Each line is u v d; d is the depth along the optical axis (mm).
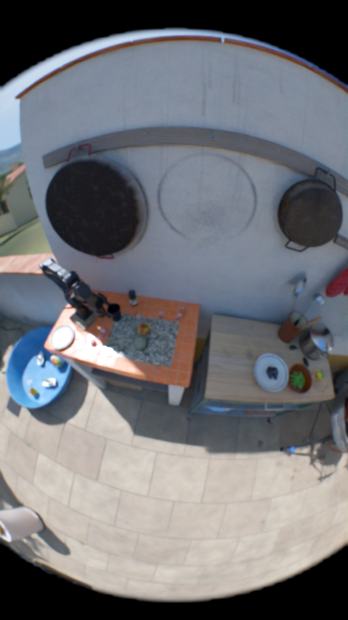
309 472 897
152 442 1233
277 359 789
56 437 1140
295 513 607
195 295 983
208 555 429
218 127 333
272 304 920
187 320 958
